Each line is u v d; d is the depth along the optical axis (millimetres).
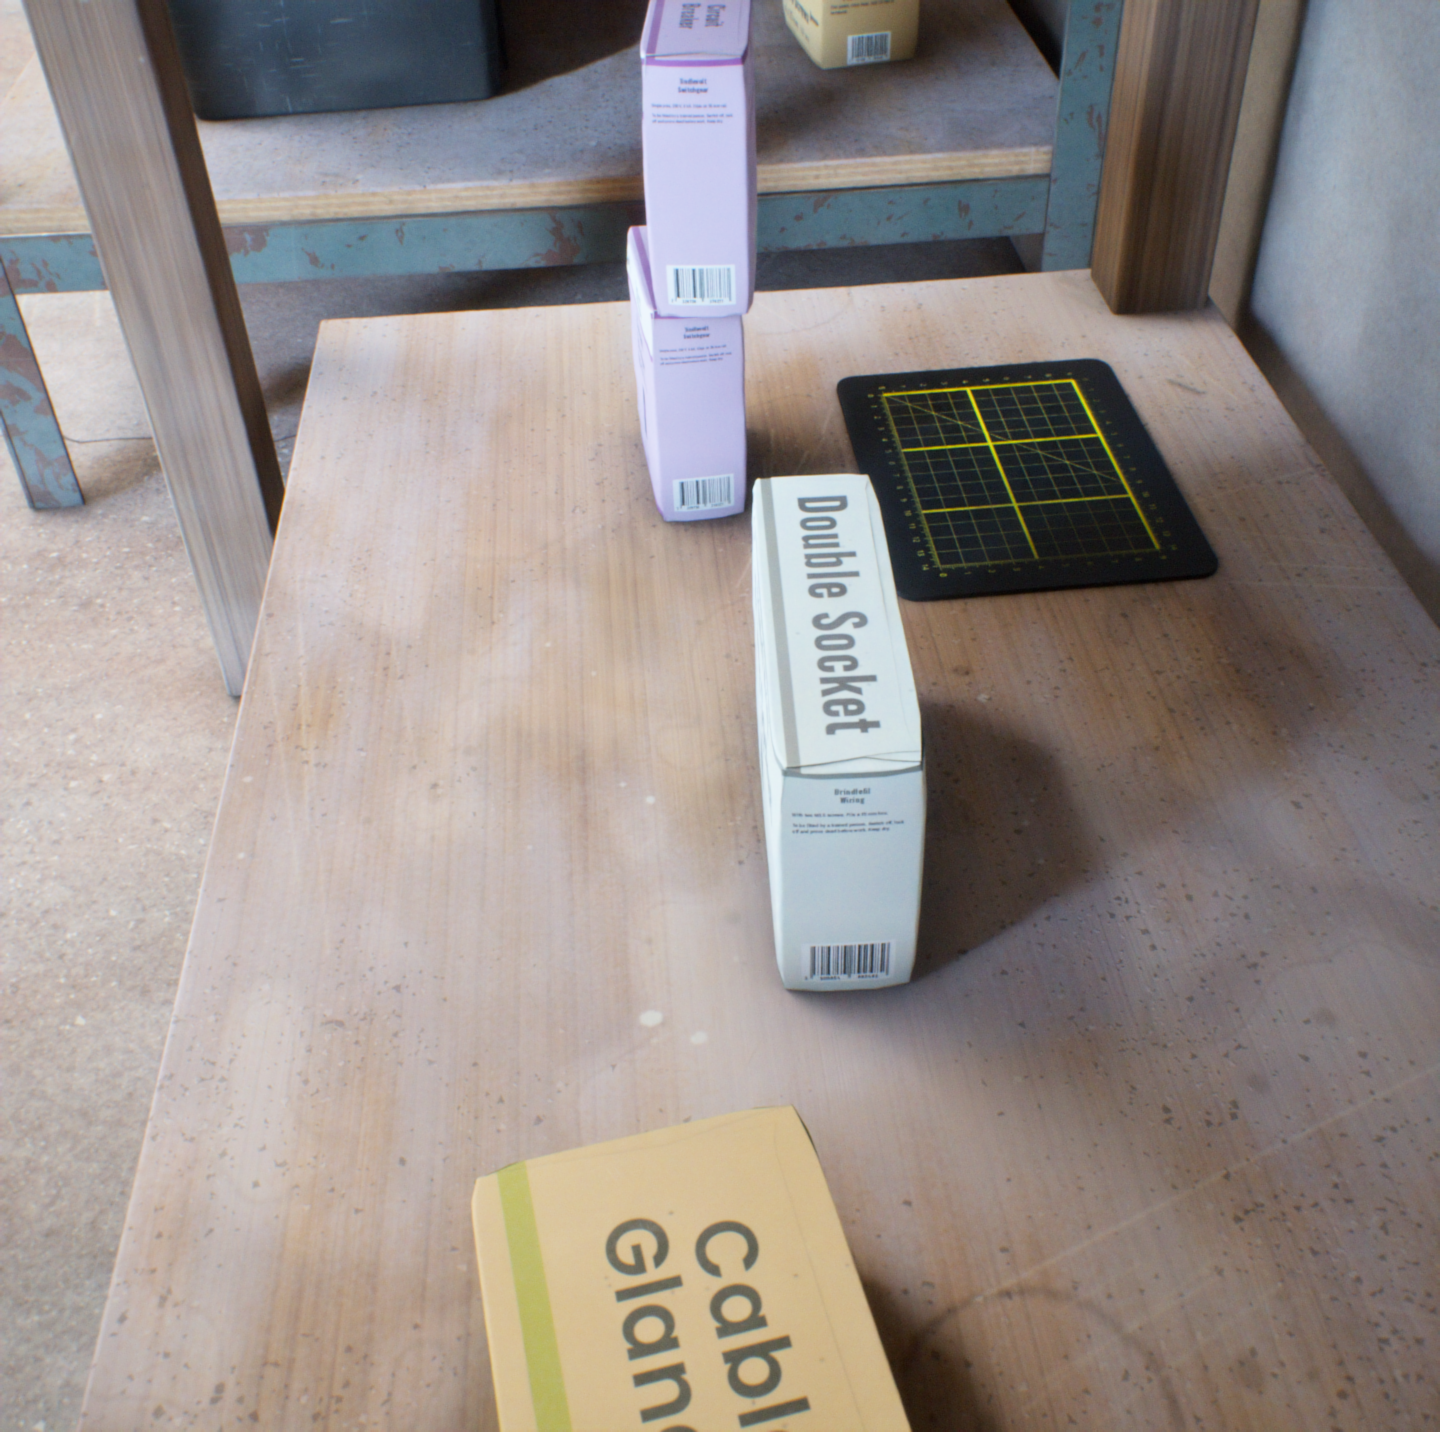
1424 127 678
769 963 518
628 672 632
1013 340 826
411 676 633
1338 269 765
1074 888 539
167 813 875
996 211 1030
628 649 643
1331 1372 414
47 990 784
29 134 1061
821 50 1111
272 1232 451
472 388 803
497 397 796
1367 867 544
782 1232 378
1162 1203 450
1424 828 557
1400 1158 460
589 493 729
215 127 1066
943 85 1093
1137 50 777
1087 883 541
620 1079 486
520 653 642
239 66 1053
